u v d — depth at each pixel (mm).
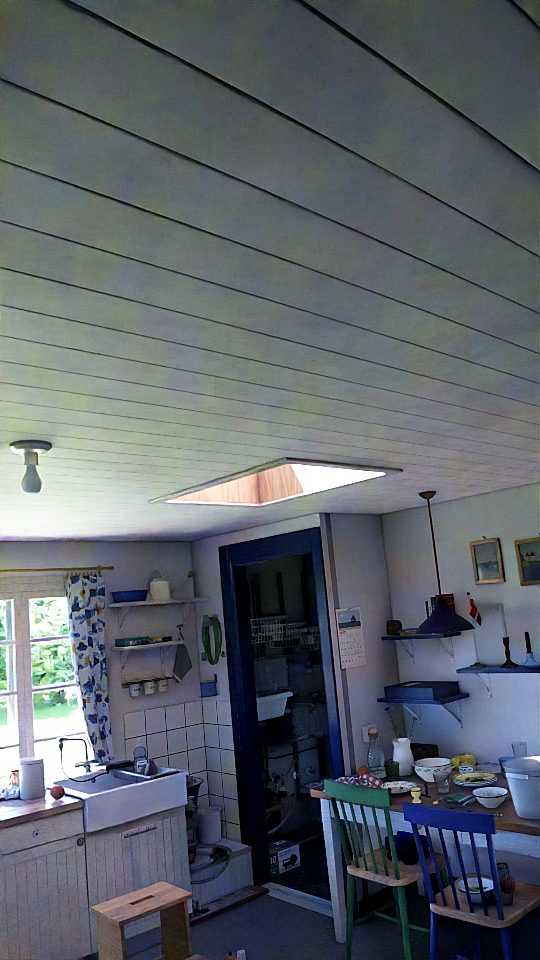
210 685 4562
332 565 4033
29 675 3975
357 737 3899
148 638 4432
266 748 4926
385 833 3900
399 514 4304
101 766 4110
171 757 4511
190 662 4666
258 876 4230
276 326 1324
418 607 4160
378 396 1841
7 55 633
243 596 4582
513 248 1095
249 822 4317
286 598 5378
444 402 1954
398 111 760
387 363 1588
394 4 616
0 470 2287
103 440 2032
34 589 4090
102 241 971
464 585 3937
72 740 3924
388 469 2854
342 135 793
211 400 1747
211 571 4761
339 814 3478
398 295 1234
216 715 4624
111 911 2841
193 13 608
